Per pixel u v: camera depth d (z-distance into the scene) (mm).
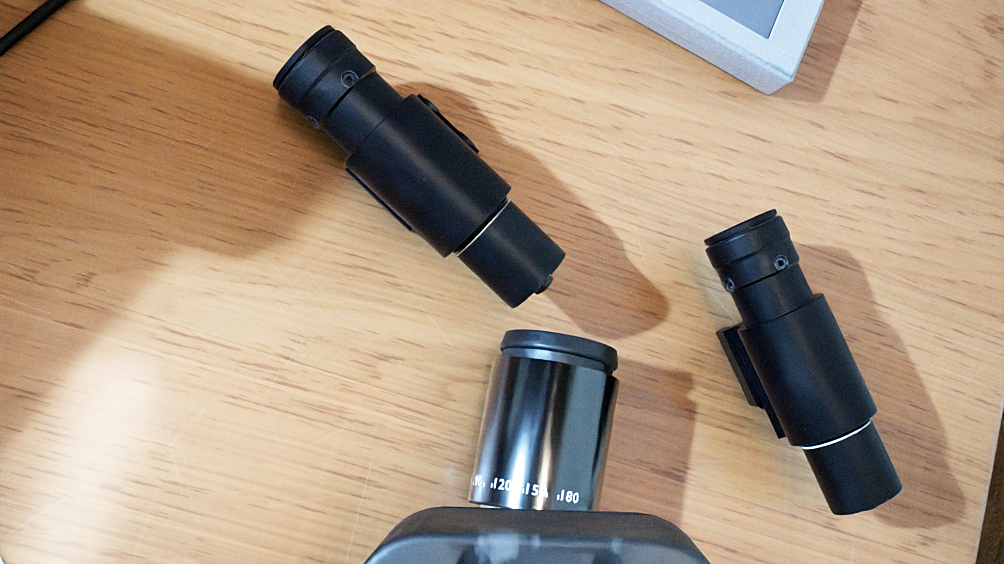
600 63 403
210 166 361
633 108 404
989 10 453
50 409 338
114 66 358
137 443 344
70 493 337
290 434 356
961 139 441
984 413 426
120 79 358
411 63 384
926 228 430
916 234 429
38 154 348
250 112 367
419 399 369
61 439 338
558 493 335
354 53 335
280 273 362
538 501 333
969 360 427
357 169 337
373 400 365
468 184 333
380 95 334
